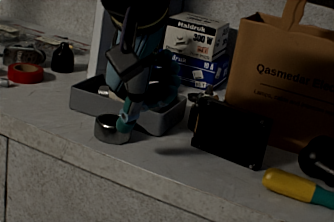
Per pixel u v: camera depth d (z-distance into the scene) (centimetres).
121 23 51.1
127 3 46.8
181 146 71.6
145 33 51.6
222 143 69.6
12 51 90.8
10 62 91.5
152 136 73.2
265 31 73.0
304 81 72.7
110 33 90.6
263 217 58.0
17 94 79.6
